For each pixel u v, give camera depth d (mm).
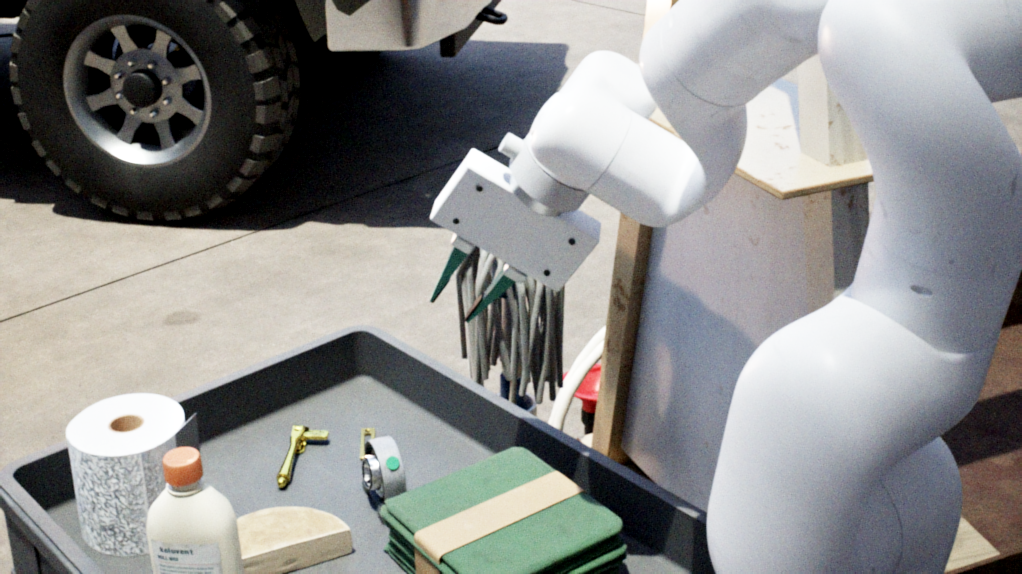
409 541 1172
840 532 715
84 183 3997
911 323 724
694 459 1469
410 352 1462
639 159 1013
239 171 3856
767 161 1144
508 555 1133
